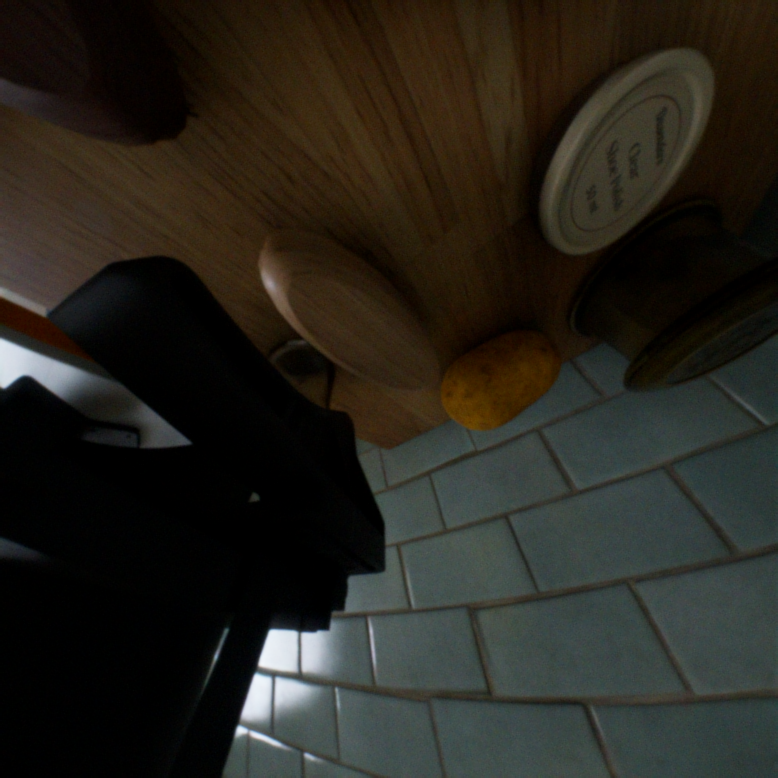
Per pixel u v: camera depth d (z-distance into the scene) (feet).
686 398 0.629
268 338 0.532
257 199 0.329
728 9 0.225
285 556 0.244
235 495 0.398
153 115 0.167
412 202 0.370
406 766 0.681
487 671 0.676
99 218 0.302
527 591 0.695
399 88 0.264
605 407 0.749
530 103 0.290
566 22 0.232
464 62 0.253
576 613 0.609
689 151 0.294
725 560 0.483
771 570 0.431
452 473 0.994
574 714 0.529
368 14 0.214
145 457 0.285
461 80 0.265
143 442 1.130
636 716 0.468
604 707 0.505
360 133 0.292
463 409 0.601
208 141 0.269
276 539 0.213
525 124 0.308
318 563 0.257
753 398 0.540
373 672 0.872
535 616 0.660
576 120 0.271
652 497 0.603
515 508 0.807
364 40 0.228
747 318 0.343
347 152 0.306
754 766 0.344
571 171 0.306
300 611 0.189
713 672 0.427
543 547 0.714
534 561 0.714
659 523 0.576
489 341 0.621
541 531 0.734
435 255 0.449
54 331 0.703
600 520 0.655
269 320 0.496
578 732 0.511
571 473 0.743
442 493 0.987
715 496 0.529
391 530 1.066
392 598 0.941
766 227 0.479
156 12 0.186
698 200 0.412
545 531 0.727
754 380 0.549
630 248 0.475
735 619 0.438
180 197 0.307
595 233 0.386
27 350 0.630
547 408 0.861
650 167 0.311
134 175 0.277
